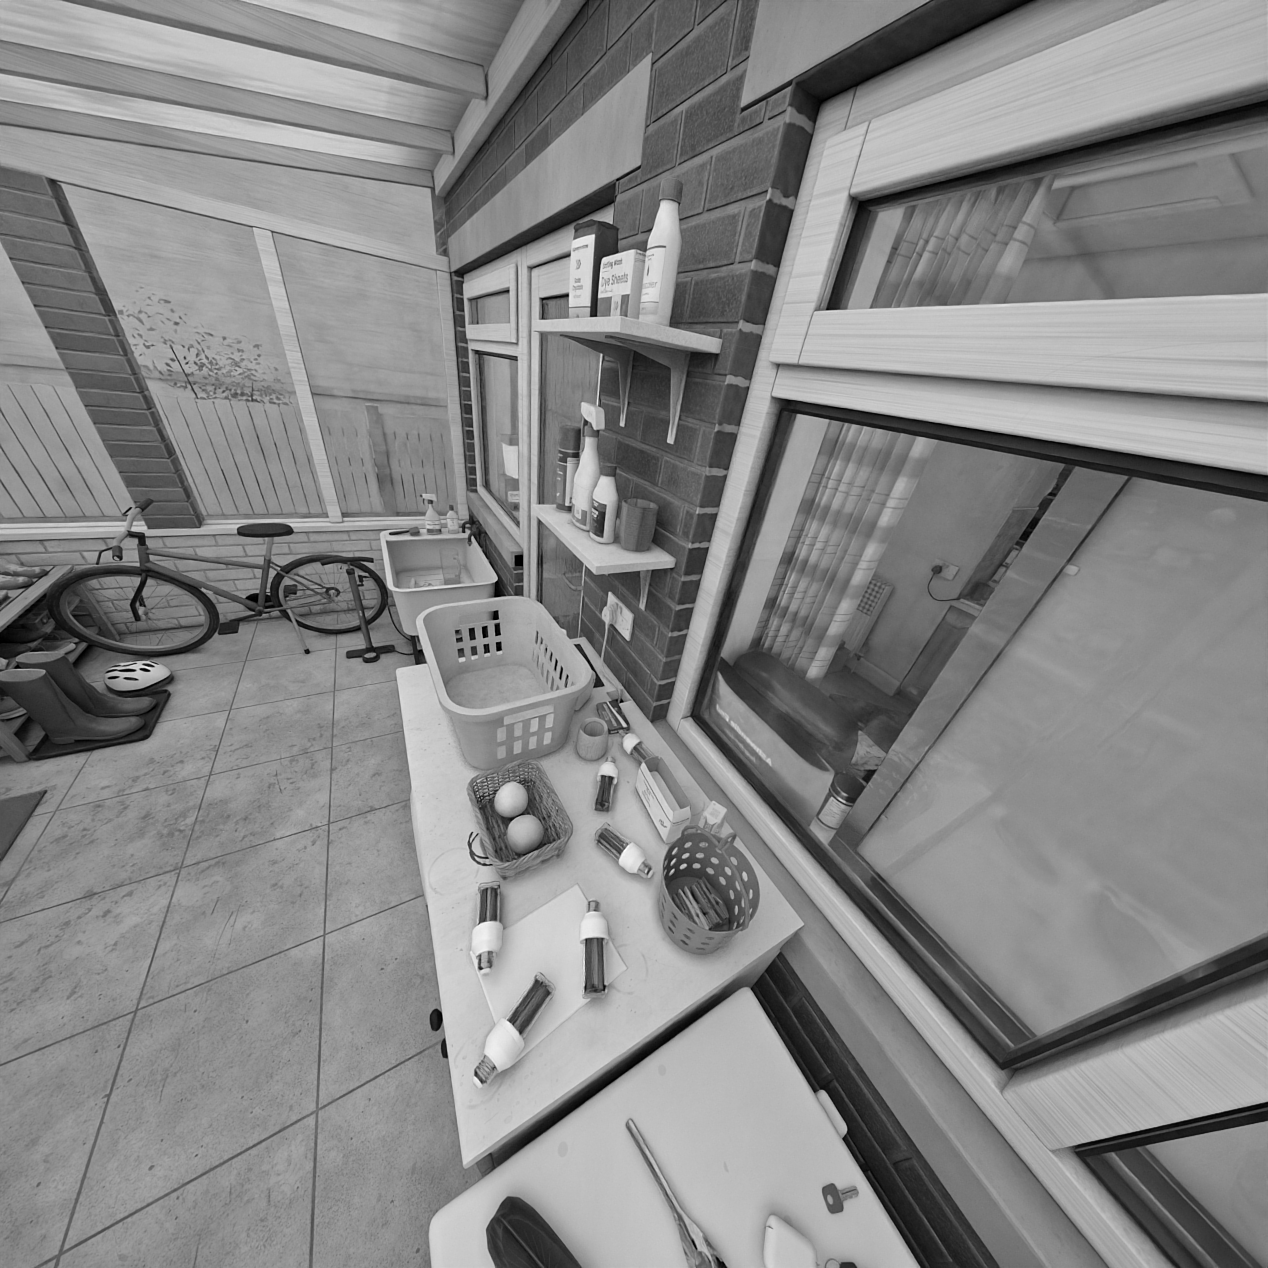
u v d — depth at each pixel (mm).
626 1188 526
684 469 852
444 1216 492
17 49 1224
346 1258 916
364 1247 930
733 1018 682
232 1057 1141
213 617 2366
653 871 807
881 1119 687
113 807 1652
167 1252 895
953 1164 570
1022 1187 539
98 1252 884
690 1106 593
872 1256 508
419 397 4840
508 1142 562
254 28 1069
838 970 718
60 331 1827
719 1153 560
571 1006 621
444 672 1155
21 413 2959
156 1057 1122
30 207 1643
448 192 2099
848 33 472
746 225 631
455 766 948
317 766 1927
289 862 1570
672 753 1070
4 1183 937
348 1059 1167
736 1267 489
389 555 2686
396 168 2055
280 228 1979
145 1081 1086
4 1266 858
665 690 1112
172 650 2391
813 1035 795
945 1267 633
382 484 4178
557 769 980
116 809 1647
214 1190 965
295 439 3719
